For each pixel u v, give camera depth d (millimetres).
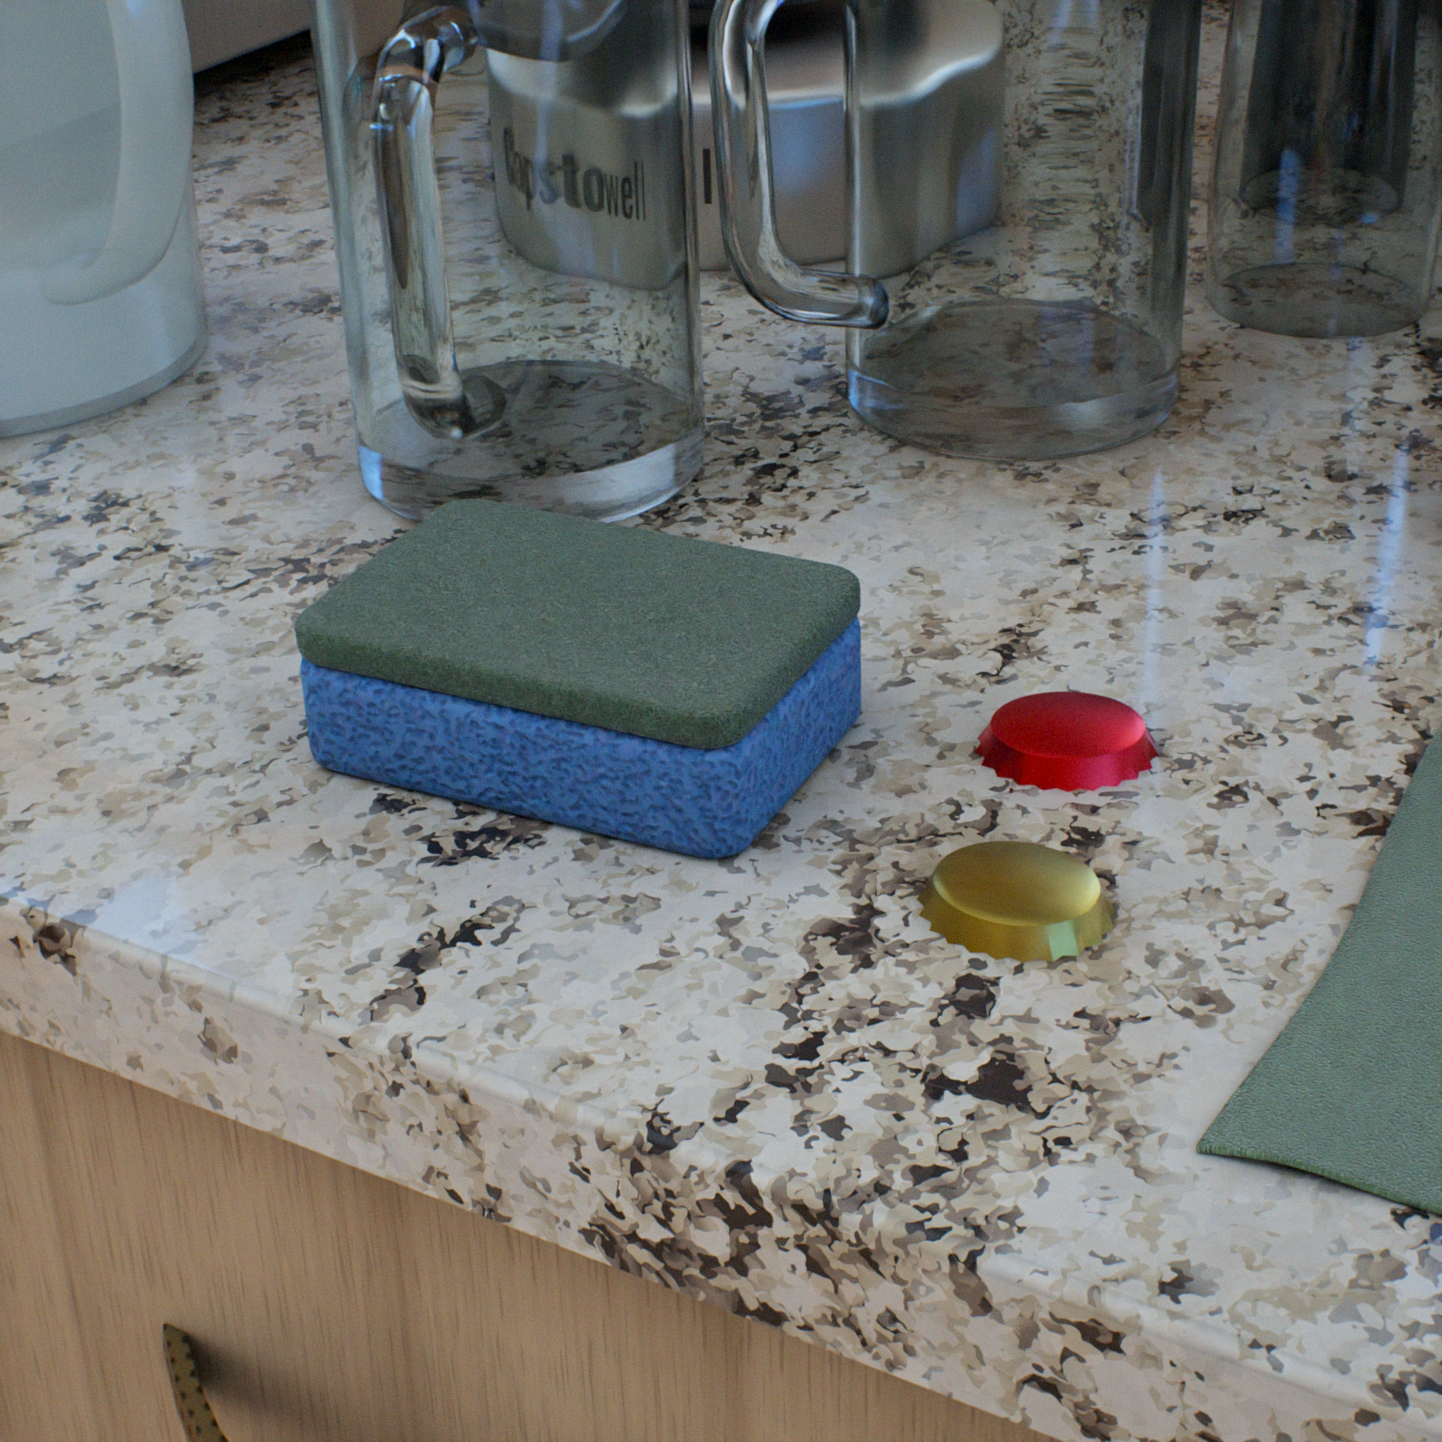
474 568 514
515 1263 473
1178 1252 383
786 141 730
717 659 478
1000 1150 404
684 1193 410
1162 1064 422
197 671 547
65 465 641
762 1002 440
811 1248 401
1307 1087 414
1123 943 452
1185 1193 394
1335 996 434
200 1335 538
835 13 770
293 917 466
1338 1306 372
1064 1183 397
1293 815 487
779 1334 445
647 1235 420
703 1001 440
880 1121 411
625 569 512
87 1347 564
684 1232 415
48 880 478
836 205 743
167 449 648
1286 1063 419
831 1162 403
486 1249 476
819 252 748
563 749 478
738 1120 412
